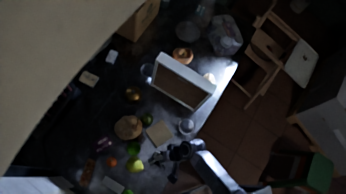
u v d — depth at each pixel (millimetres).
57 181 754
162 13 1247
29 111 157
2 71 106
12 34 98
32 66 132
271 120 2206
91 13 161
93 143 934
